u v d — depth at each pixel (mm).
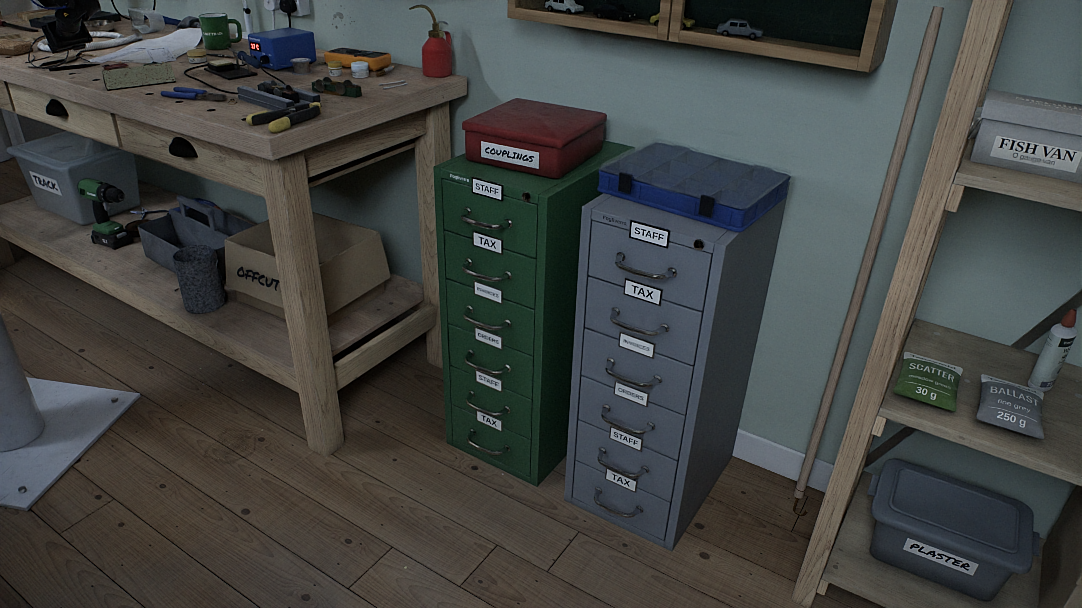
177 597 1578
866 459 1797
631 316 1507
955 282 1522
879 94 1452
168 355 2360
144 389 2203
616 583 1653
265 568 1656
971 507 1510
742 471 1977
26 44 2095
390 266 2493
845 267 1640
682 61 1646
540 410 1779
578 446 1756
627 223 1418
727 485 1930
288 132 1504
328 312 2010
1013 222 1414
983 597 1473
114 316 2551
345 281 2054
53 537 1703
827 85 1499
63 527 1730
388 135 1839
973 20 991
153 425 2063
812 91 1521
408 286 2293
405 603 1590
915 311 1540
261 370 2014
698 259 1367
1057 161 1068
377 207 2405
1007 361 1451
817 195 1607
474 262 1687
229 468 1928
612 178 1498
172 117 1621
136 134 1841
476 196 1599
